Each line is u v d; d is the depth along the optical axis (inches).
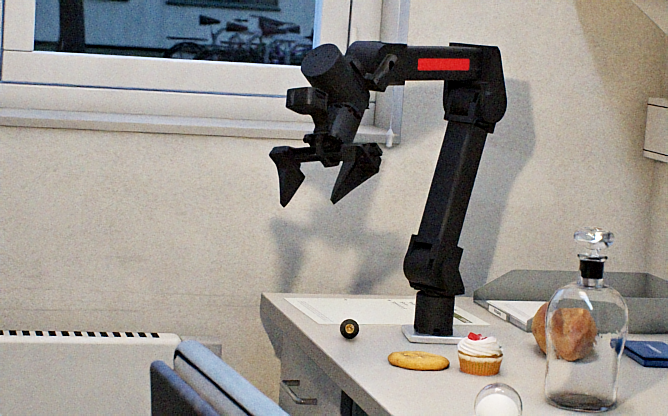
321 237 116.08
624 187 121.22
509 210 119.26
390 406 83.73
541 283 115.66
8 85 116.11
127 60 117.95
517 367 94.82
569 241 120.75
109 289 112.89
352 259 116.86
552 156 119.50
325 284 116.63
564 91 119.03
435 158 117.33
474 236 118.88
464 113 100.66
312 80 90.53
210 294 114.68
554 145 119.42
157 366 65.85
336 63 90.08
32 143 110.24
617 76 119.87
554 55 118.46
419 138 116.83
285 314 105.79
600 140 120.24
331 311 107.38
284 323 105.55
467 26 116.55
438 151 117.32
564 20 118.27
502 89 100.40
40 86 116.68
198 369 64.01
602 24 119.03
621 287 117.32
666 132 116.74
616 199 121.20
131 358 110.43
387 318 106.34
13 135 109.87
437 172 100.51
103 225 112.18
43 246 111.38
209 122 115.23
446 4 115.95
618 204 121.29
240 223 114.50
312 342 98.27
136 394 110.85
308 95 88.55
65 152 110.86
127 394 110.70
